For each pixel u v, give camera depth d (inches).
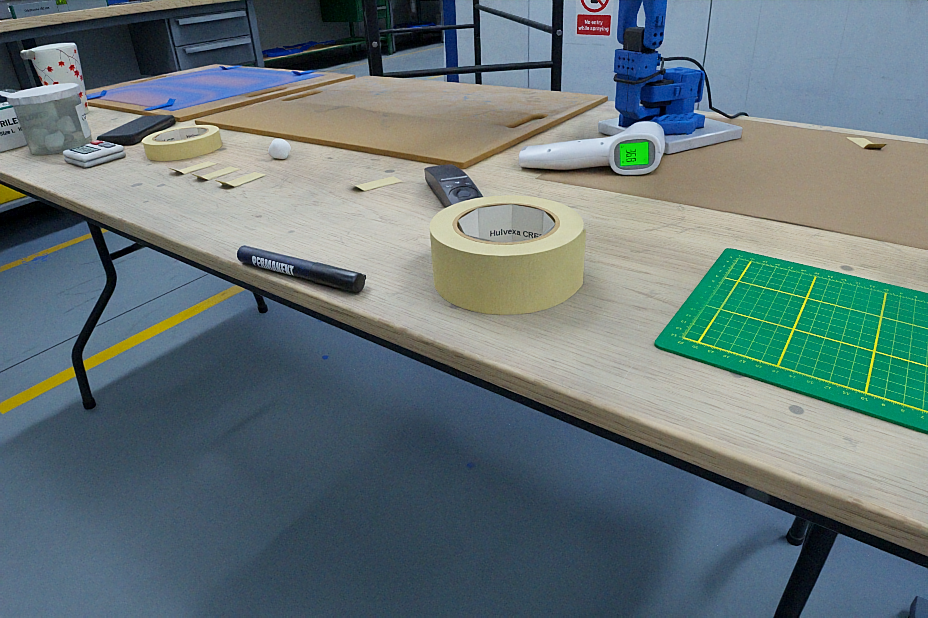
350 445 54.29
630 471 50.03
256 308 76.77
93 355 68.86
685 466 14.79
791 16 98.40
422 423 56.47
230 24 115.90
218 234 23.24
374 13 56.76
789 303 16.75
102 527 46.91
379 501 48.48
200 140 33.16
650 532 44.60
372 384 61.99
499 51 134.79
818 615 37.93
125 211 26.15
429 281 19.05
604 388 14.04
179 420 58.18
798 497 11.46
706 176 26.52
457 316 17.14
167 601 41.07
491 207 19.28
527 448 52.99
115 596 41.45
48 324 75.62
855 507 10.81
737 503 46.44
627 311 16.96
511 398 17.56
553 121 34.99
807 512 13.23
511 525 45.85
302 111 40.53
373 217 23.97
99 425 57.91
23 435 56.91
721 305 16.83
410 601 40.63
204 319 74.94
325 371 64.30
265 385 62.58
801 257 19.38
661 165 28.10
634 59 28.42
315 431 56.11
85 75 114.86
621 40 29.28
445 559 43.46
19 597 41.35
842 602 38.56
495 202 19.59
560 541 44.35
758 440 12.30
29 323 76.07
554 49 61.22
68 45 43.83
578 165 27.30
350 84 48.71
